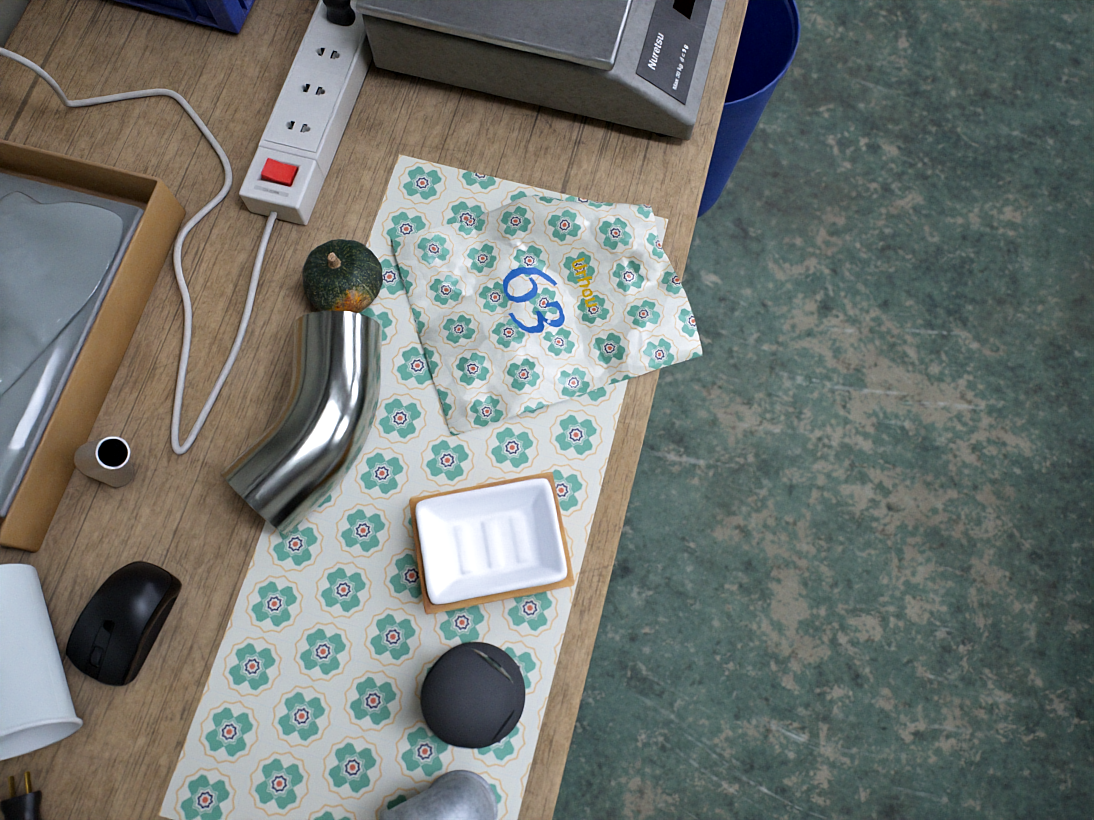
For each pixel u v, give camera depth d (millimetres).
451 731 609
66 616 740
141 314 821
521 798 700
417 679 727
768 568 1598
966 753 1507
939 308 1757
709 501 1635
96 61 907
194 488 774
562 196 864
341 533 762
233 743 711
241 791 700
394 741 712
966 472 1656
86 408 771
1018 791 1490
